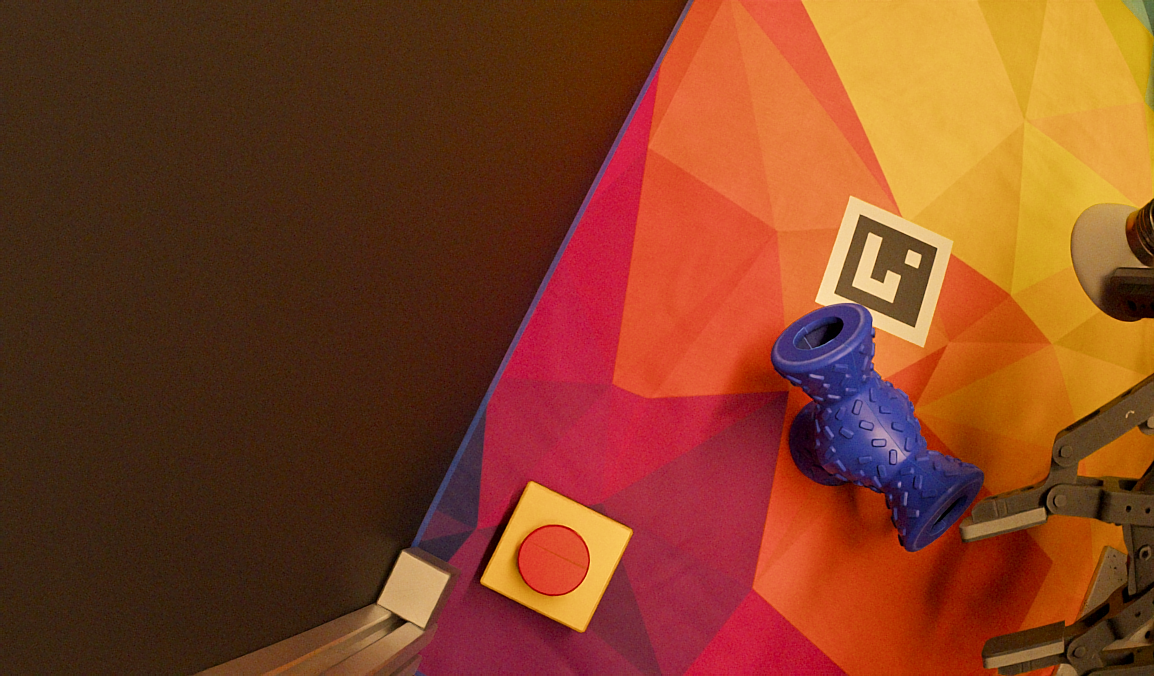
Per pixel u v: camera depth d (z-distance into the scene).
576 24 0.348
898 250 0.543
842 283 0.539
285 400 0.238
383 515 0.412
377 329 0.289
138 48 0.115
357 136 0.208
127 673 0.194
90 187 0.119
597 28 0.384
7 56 0.086
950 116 0.563
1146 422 0.246
